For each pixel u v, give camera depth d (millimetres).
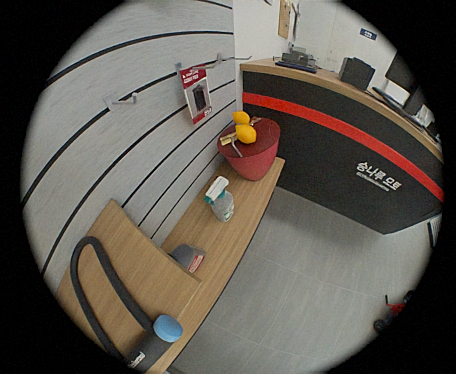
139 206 322
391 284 484
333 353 314
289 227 935
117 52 113
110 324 91
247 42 417
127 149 233
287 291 677
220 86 415
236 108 600
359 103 345
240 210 562
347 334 380
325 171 723
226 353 440
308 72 395
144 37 131
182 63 241
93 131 151
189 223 536
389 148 363
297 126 612
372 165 487
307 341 433
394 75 206
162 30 146
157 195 377
